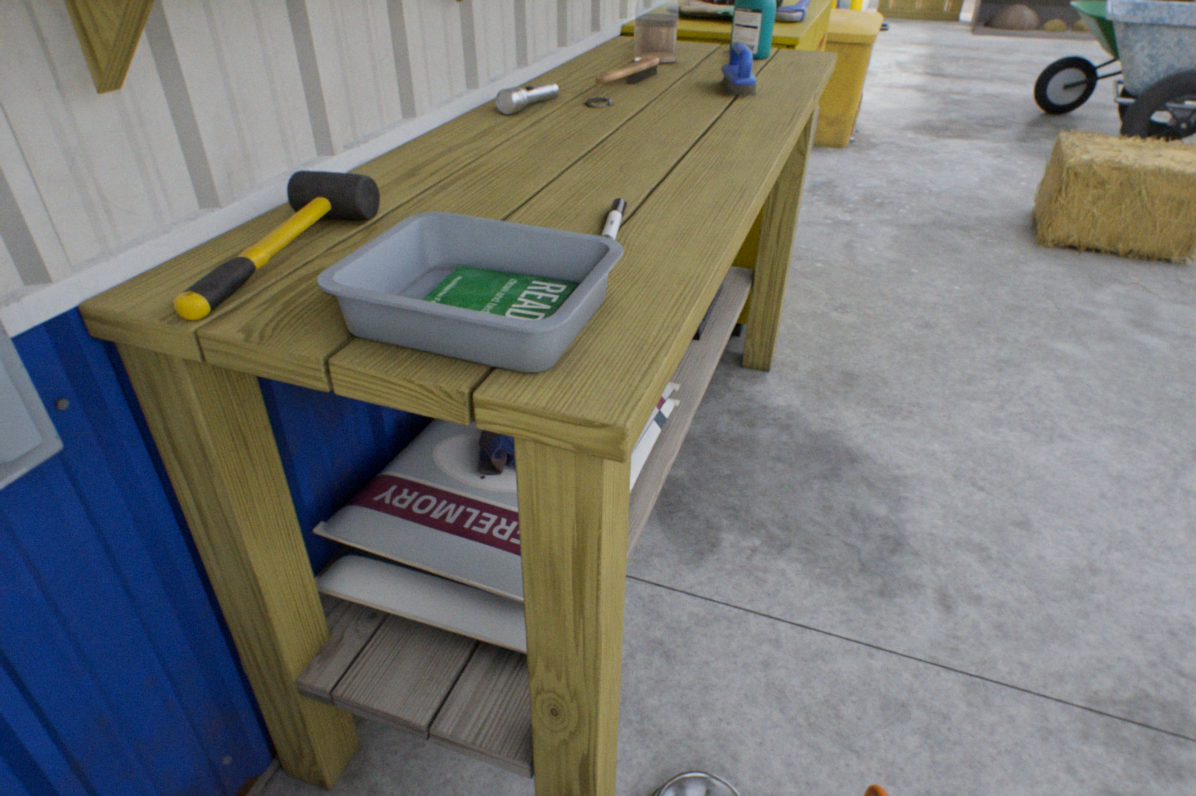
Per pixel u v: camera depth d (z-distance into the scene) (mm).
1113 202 3038
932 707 1434
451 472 1264
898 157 4198
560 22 1802
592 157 1222
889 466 2012
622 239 952
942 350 2506
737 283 2228
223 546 981
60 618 882
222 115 950
